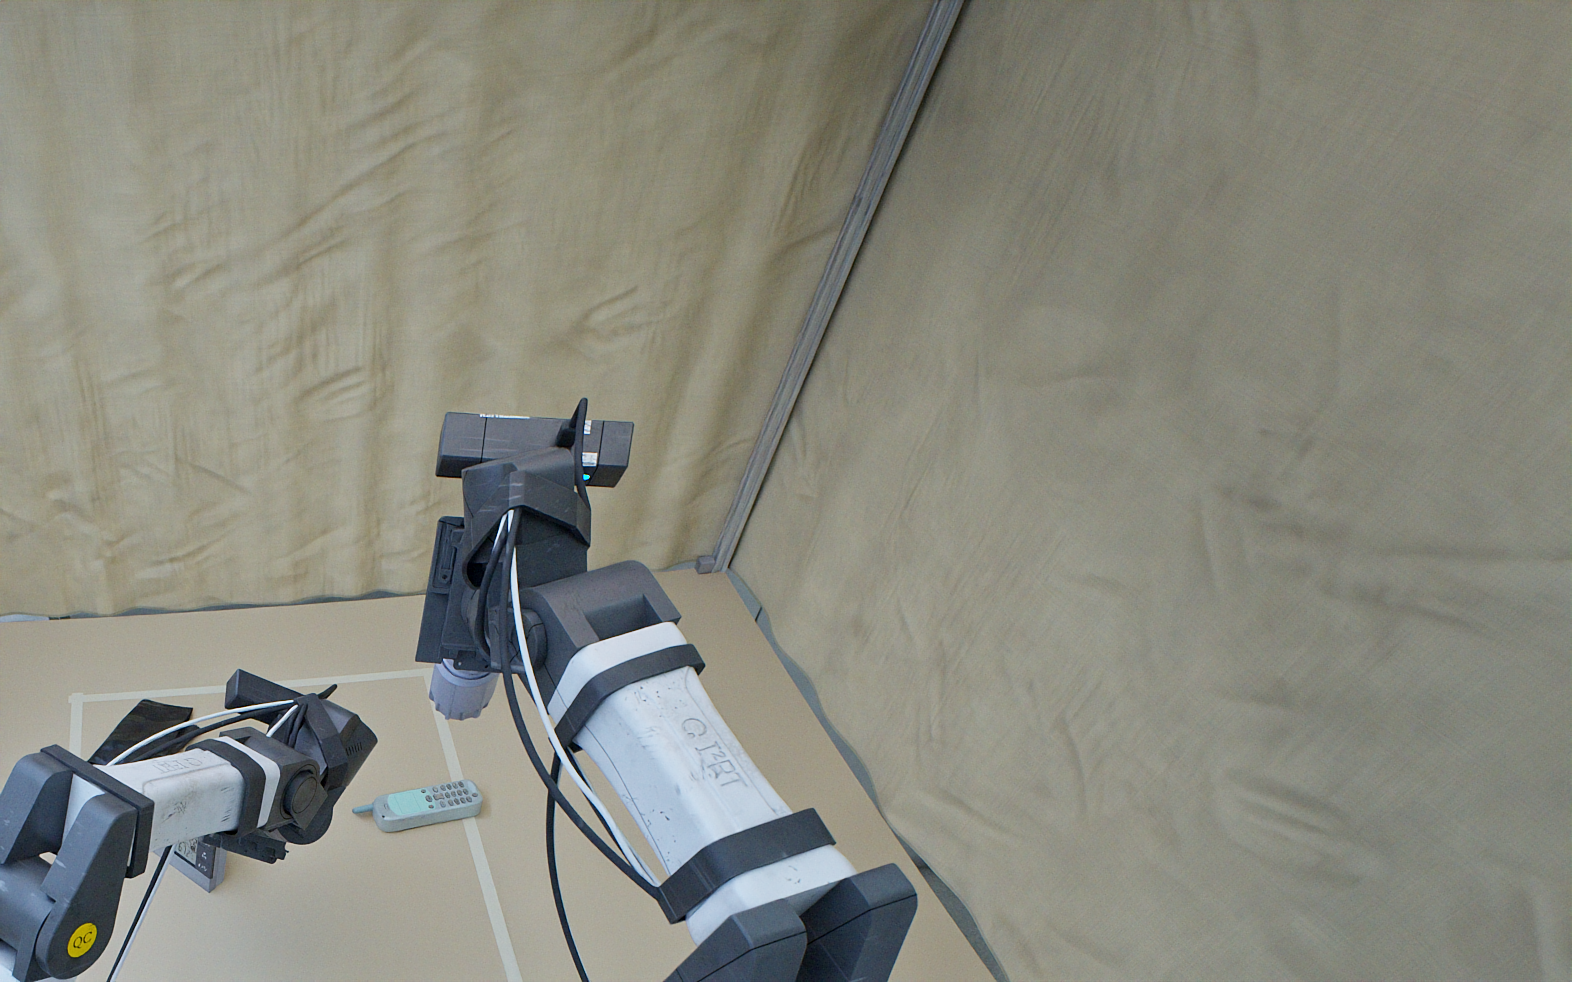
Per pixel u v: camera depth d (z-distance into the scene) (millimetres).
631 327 1341
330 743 869
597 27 1135
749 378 1408
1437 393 760
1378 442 791
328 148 1186
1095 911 999
